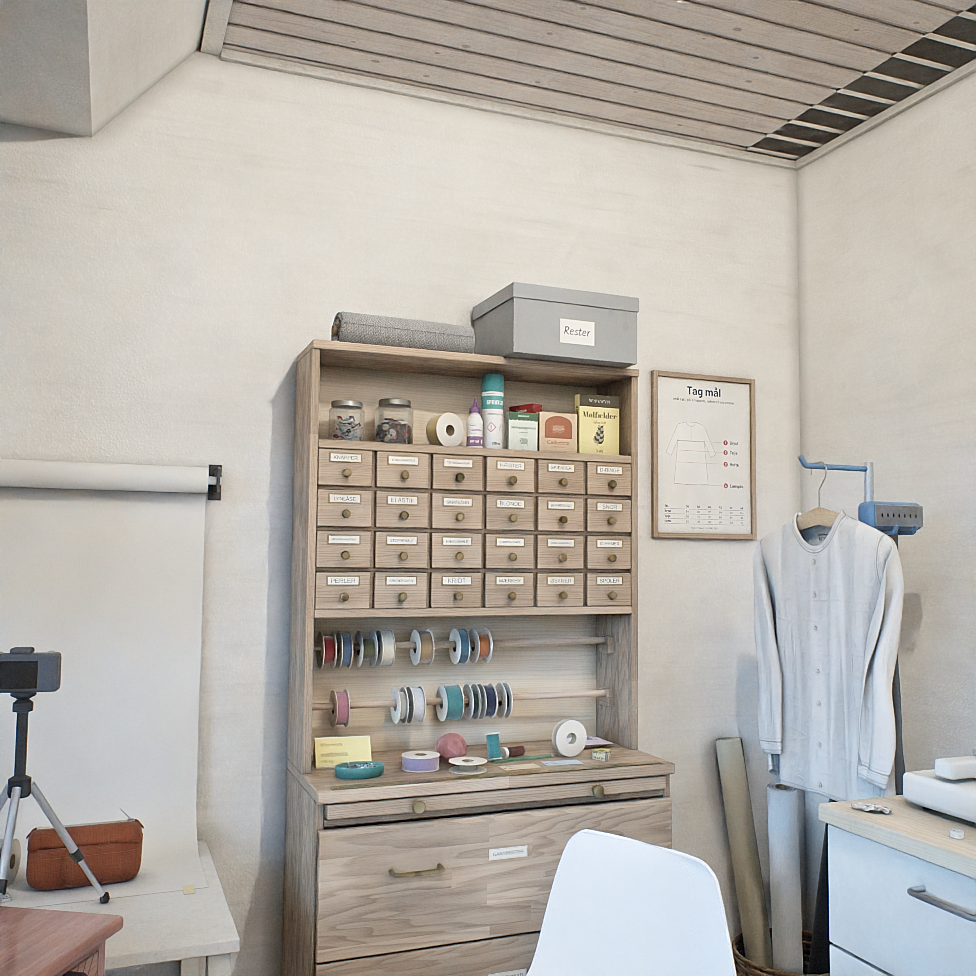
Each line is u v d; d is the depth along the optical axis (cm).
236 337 220.4
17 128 206.1
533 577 223.7
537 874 201.3
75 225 209.2
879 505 206.3
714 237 271.1
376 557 209.0
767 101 245.0
